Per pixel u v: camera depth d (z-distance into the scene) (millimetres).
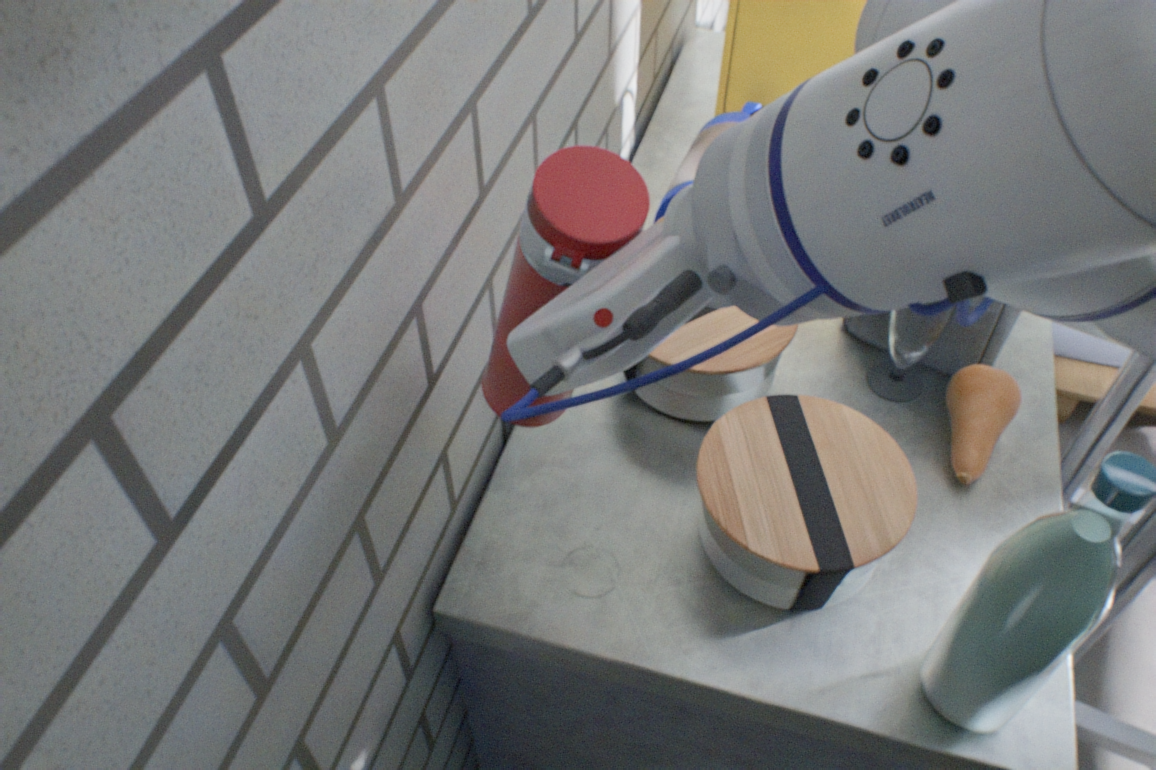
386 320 583
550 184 486
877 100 308
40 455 322
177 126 353
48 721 357
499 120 706
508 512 847
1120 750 1308
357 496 601
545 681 873
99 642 377
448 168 627
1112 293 331
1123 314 347
